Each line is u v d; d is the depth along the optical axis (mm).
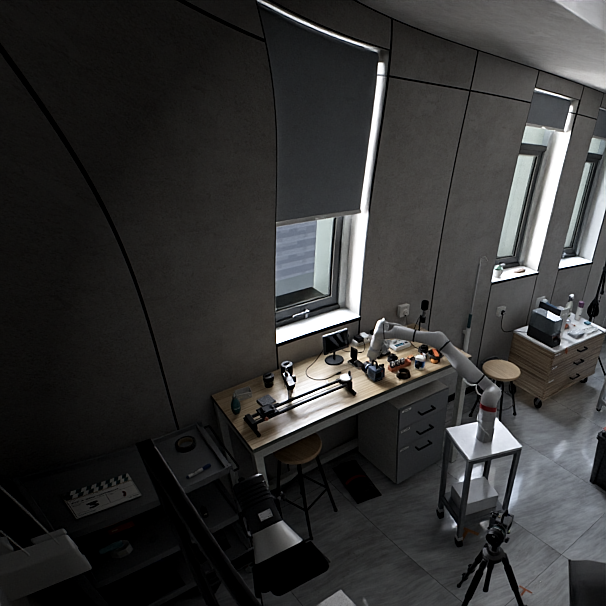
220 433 2449
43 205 1511
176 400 2151
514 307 4498
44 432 1780
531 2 1334
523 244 4422
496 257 3915
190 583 2077
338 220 2726
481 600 2810
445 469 3022
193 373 2173
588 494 3808
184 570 2146
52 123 1464
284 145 2041
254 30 1688
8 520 1856
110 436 1955
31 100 1430
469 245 3574
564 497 3721
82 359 1749
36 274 1565
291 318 2788
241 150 1838
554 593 2976
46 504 1651
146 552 1878
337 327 2938
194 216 1820
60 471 1772
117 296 1737
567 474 3947
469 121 2852
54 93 1447
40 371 1684
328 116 2140
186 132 1666
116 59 1494
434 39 2277
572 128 3735
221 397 2324
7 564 1120
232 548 2352
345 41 2087
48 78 1433
